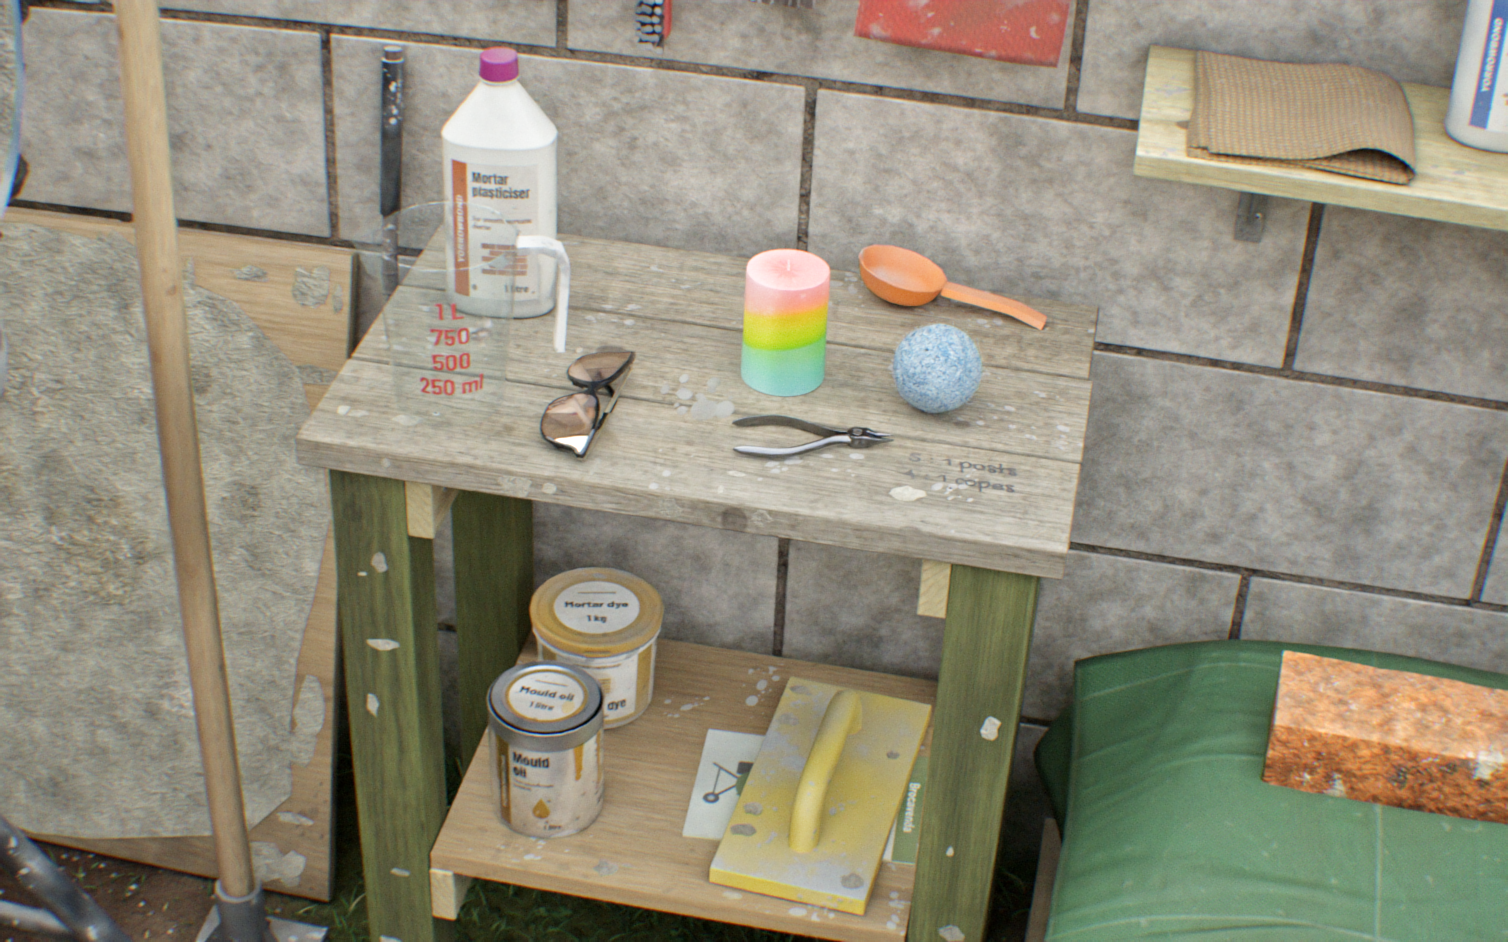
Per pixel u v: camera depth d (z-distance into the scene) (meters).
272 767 2.329
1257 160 1.720
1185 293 2.025
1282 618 2.197
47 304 2.224
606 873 2.013
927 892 1.928
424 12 2.018
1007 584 1.735
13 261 2.218
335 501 1.819
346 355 2.185
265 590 2.271
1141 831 1.892
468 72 2.043
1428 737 1.856
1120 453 2.130
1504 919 1.797
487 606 2.237
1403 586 2.149
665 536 2.287
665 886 2.004
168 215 1.788
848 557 2.257
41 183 2.199
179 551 1.967
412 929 2.082
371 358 1.881
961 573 1.738
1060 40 1.828
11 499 2.295
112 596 2.305
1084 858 1.908
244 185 2.155
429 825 2.016
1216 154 1.724
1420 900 1.806
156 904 2.357
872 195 2.033
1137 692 2.069
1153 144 1.735
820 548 2.257
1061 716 2.216
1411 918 1.795
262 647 2.291
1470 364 2.005
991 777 1.844
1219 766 1.924
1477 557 2.114
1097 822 1.941
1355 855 1.836
